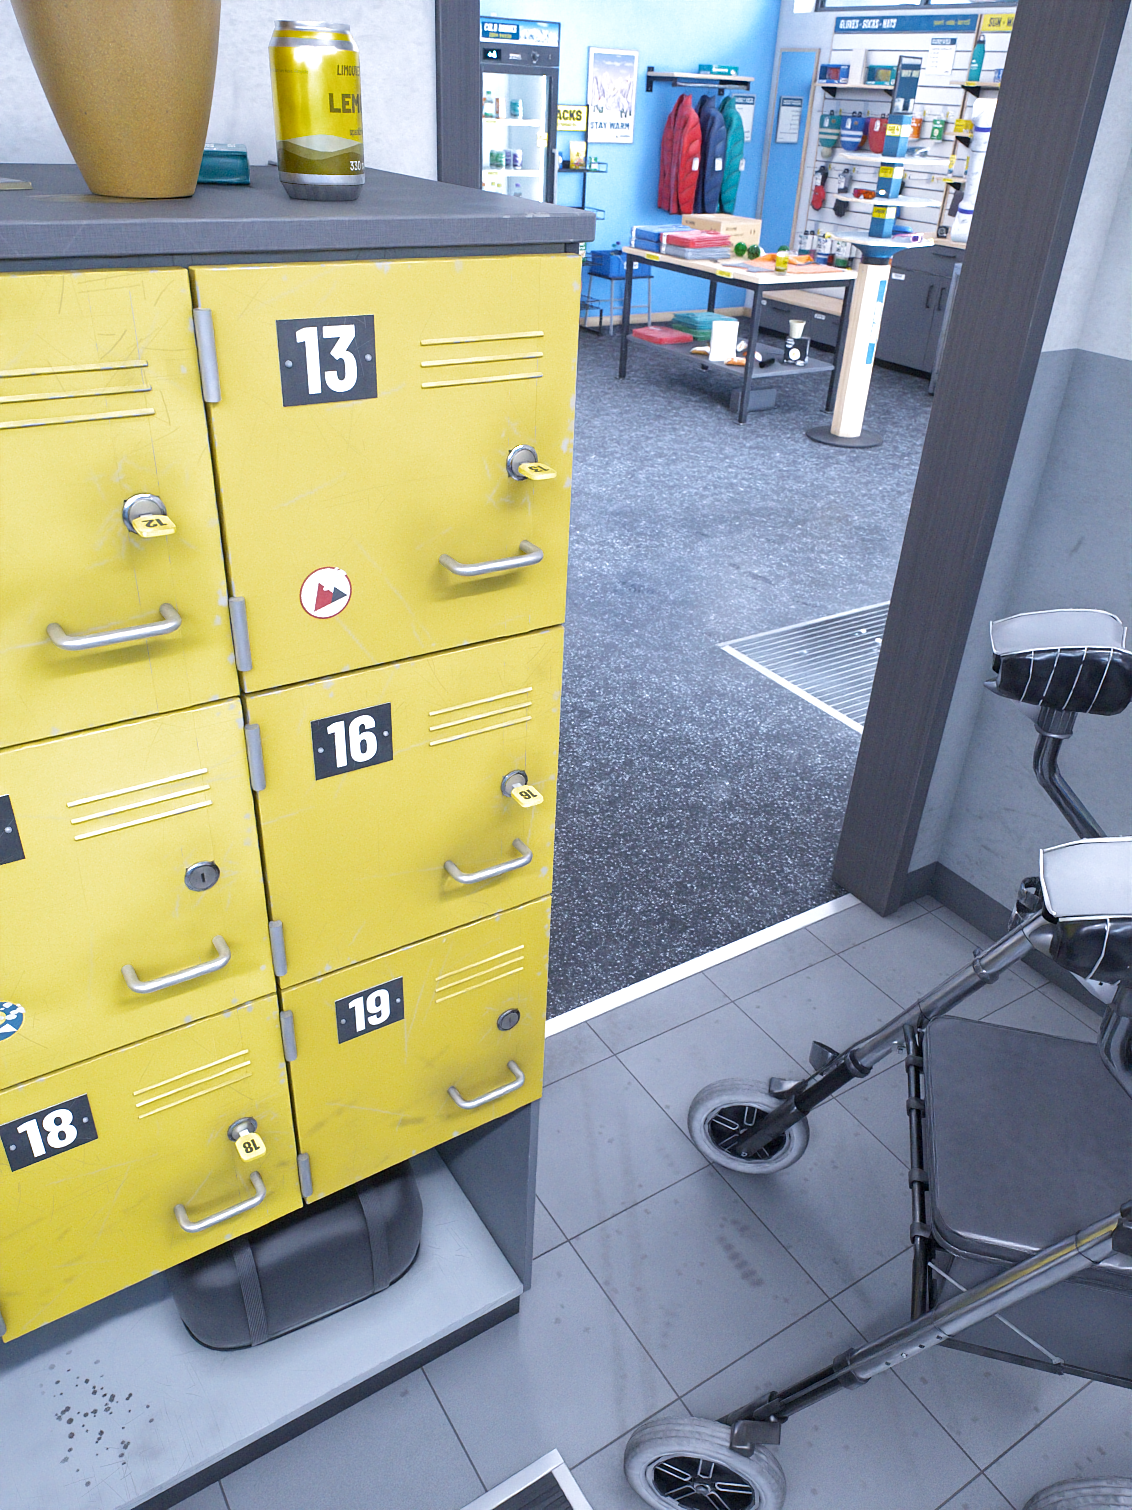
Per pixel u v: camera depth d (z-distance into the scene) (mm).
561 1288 1753
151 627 805
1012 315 1925
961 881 2568
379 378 848
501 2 7275
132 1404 1456
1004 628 1372
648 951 2447
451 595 975
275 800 975
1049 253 1843
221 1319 1456
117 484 781
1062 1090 1441
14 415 726
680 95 8013
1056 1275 1133
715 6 8078
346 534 893
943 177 7340
